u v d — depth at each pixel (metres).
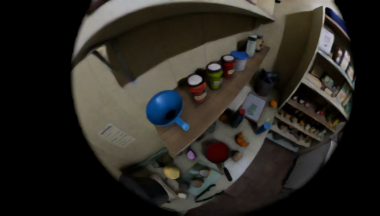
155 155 0.379
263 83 0.786
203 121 0.254
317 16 0.182
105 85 0.123
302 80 0.445
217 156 0.452
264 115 0.711
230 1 0.092
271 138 1.057
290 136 0.750
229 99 0.318
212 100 0.318
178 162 0.413
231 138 0.584
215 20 0.374
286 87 0.794
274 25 0.633
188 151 0.472
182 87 0.373
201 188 0.241
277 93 0.900
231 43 0.577
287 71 0.757
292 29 0.516
